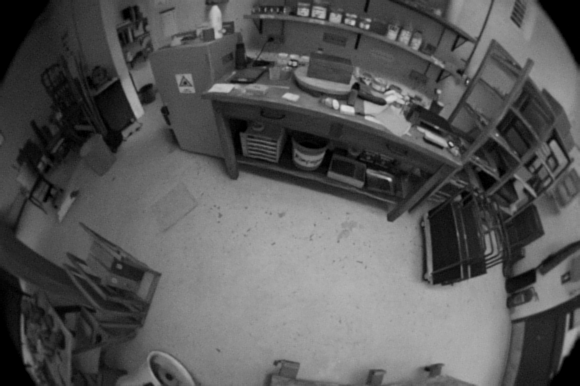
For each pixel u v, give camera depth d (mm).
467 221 1160
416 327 1069
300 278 1251
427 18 620
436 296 1202
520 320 770
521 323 731
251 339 997
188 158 1728
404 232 1512
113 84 1367
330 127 965
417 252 1416
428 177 1044
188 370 799
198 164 1696
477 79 738
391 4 647
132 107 1892
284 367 796
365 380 861
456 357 865
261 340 1001
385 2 651
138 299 934
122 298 714
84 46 843
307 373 897
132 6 996
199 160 1724
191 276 1165
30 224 864
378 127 837
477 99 894
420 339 1011
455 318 1078
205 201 1493
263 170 1720
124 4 843
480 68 664
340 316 1124
